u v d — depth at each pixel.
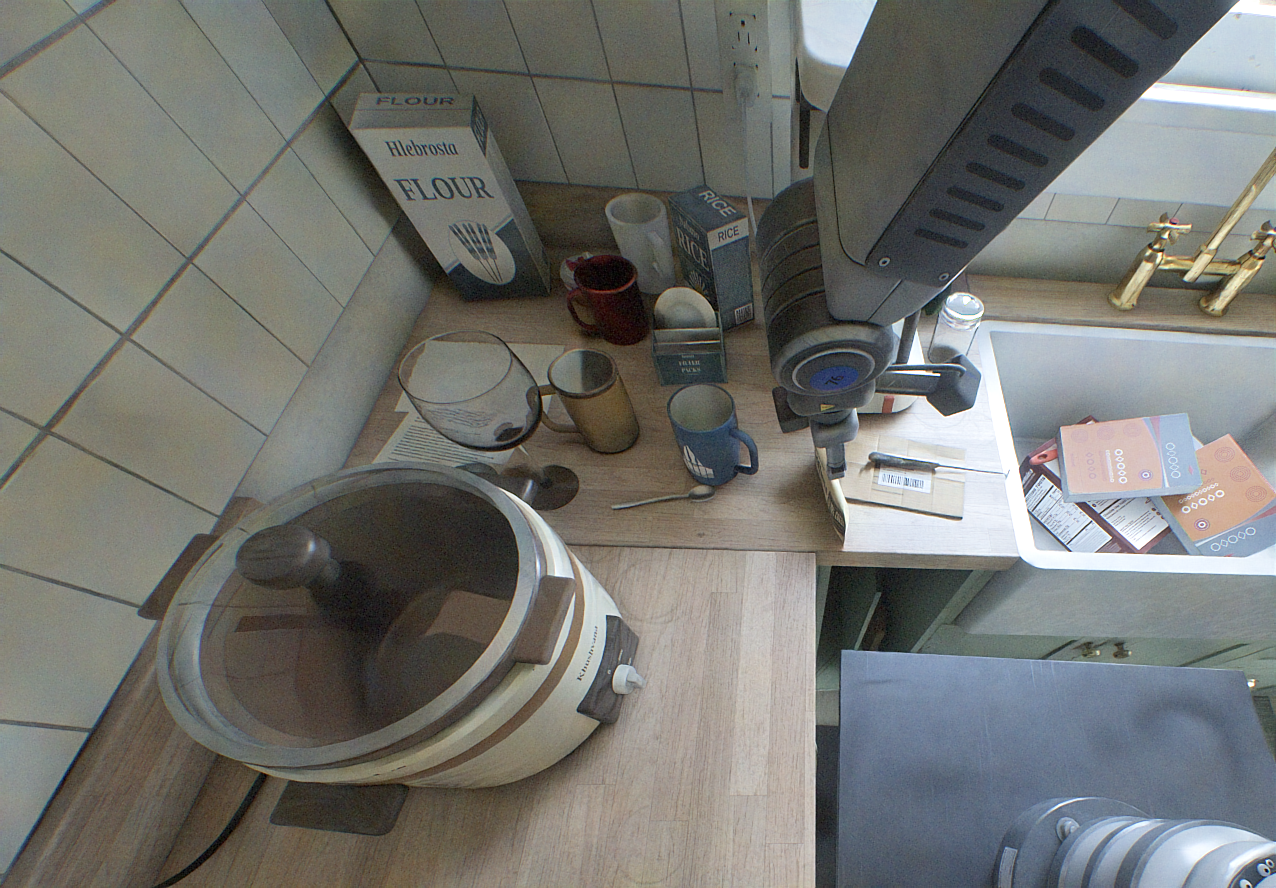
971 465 0.626
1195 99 0.590
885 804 0.472
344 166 0.554
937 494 0.598
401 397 0.609
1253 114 0.599
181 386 0.412
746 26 0.542
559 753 0.410
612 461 0.591
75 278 0.351
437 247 0.619
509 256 0.644
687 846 0.427
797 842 0.434
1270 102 0.601
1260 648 0.964
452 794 0.432
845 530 0.536
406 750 0.284
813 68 0.347
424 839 0.416
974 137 0.101
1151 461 0.753
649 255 0.664
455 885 0.404
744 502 0.579
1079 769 0.499
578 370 0.550
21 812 0.331
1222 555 0.730
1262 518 0.724
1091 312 0.770
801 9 0.374
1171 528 0.781
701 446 0.515
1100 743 0.511
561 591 0.313
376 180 0.596
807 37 0.353
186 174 0.412
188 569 0.303
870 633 1.219
